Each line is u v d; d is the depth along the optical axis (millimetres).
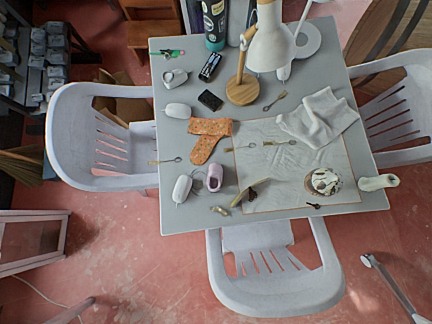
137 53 1644
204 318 1312
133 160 1140
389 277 1245
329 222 1443
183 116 830
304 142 822
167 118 852
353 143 821
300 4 1886
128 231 1435
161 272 1373
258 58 558
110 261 1393
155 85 888
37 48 1397
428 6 1102
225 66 910
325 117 837
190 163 805
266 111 858
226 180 787
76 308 1209
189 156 812
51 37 1401
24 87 1358
